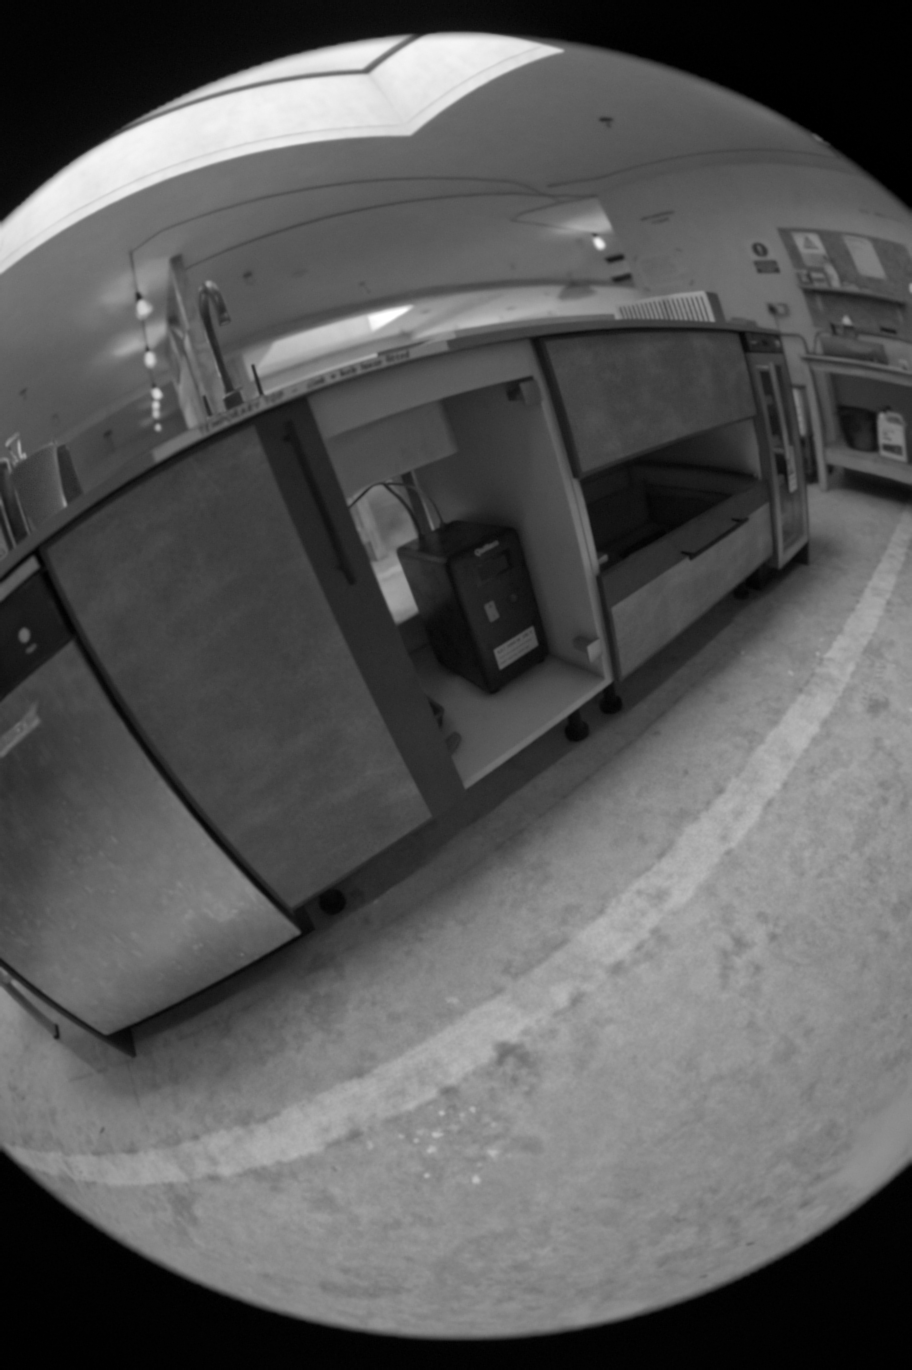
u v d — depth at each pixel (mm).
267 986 819
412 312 6657
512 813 1051
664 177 1517
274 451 546
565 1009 659
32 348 1276
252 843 710
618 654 1016
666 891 779
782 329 1898
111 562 478
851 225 768
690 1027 555
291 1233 310
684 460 1388
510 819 1039
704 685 1179
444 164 1406
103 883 564
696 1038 535
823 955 542
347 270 3047
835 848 687
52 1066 571
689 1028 555
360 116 805
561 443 794
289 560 609
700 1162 342
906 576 1219
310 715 699
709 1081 463
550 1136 471
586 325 682
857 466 1737
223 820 671
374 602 696
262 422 523
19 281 577
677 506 1501
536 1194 380
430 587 1070
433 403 711
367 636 708
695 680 1205
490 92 606
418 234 2600
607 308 7323
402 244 2760
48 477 408
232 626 596
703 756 999
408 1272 242
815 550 1549
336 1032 711
